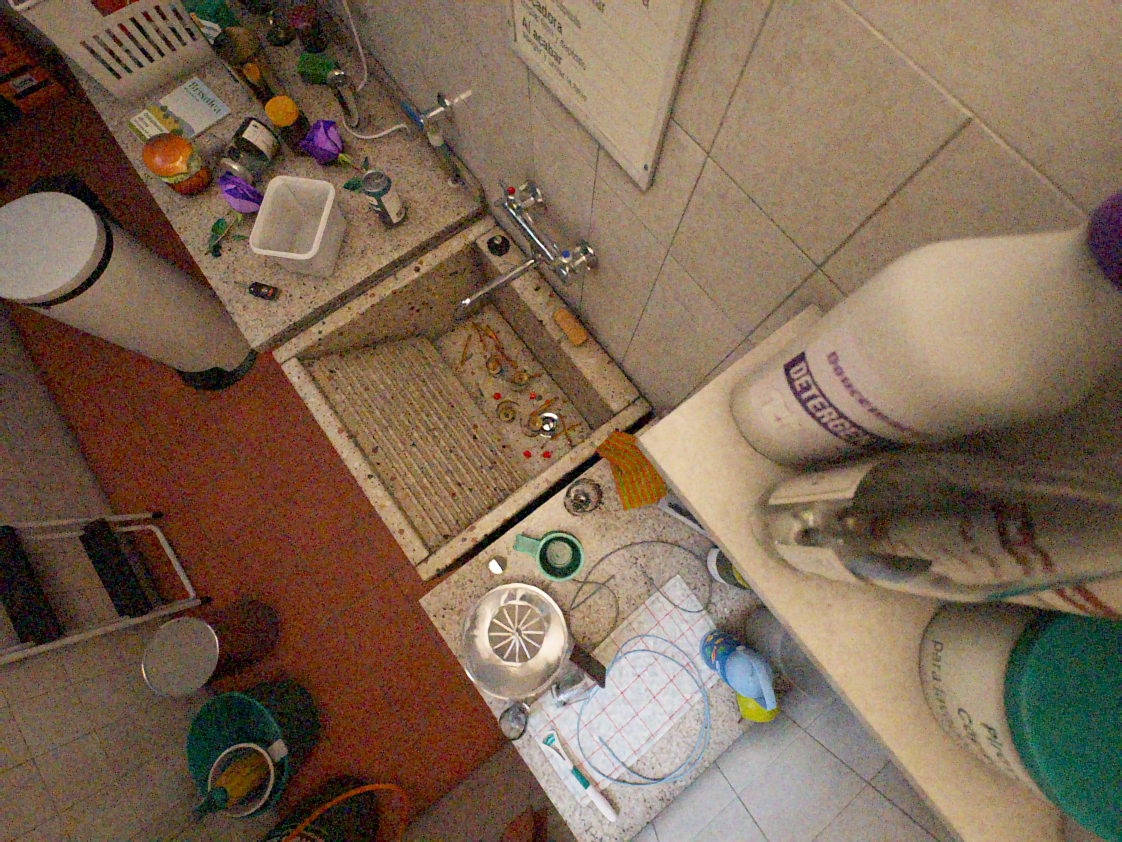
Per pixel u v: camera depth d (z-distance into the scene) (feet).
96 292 4.145
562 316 3.132
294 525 5.660
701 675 2.663
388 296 3.285
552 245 2.338
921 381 0.667
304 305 3.156
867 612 1.159
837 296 1.276
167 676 4.520
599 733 2.582
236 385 6.055
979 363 0.597
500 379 4.165
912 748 1.090
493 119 2.405
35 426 5.442
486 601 2.536
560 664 2.441
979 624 1.028
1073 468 0.707
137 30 3.216
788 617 1.152
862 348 0.732
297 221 3.258
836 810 1.838
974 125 0.801
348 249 3.263
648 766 2.562
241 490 5.743
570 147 1.950
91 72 3.243
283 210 3.114
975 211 0.880
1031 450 1.082
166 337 4.986
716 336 1.920
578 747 2.564
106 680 4.305
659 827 2.420
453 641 2.687
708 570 2.813
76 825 3.444
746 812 2.127
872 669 1.128
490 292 2.556
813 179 1.119
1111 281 0.458
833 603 1.162
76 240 3.969
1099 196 0.729
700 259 1.686
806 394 0.911
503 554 2.807
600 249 2.311
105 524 4.863
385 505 2.922
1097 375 0.572
